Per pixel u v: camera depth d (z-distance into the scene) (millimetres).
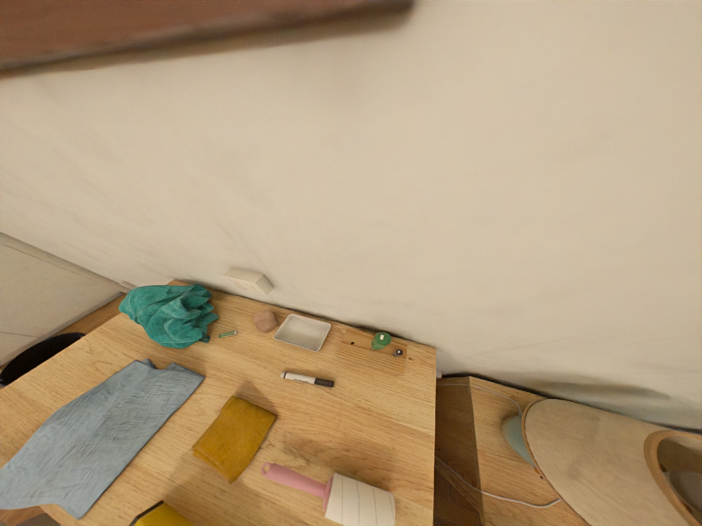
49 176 305
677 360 242
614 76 81
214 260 419
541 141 105
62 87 161
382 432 366
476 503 447
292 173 169
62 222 507
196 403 409
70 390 433
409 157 131
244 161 173
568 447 318
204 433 368
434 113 108
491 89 94
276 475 305
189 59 119
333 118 124
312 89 114
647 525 238
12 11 110
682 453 312
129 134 184
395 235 197
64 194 348
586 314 217
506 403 558
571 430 330
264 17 85
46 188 349
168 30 98
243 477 324
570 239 147
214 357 485
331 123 127
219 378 446
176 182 226
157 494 311
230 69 117
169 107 149
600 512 277
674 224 120
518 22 77
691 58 73
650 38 72
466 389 624
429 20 82
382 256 234
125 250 568
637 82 81
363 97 111
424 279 250
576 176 113
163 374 419
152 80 136
